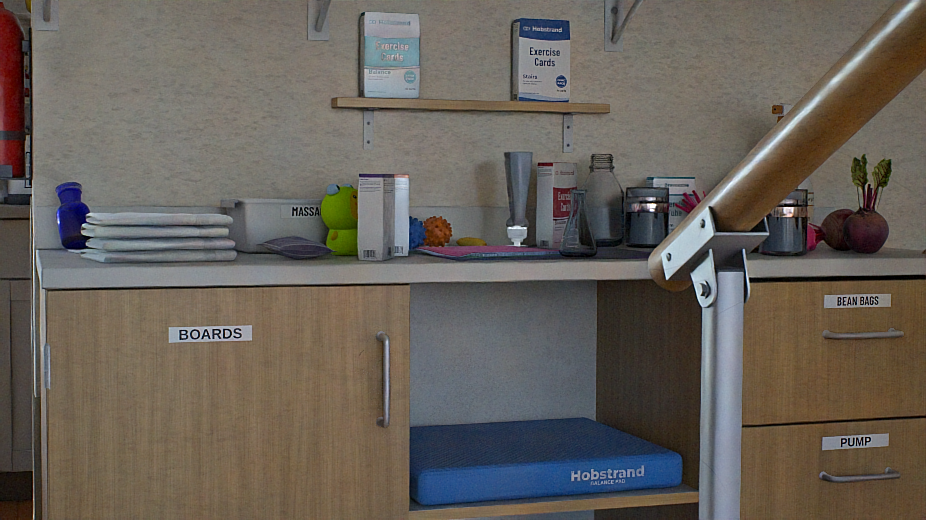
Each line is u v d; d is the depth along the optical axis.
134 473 2.026
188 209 2.524
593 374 2.776
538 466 2.285
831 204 2.950
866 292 2.385
